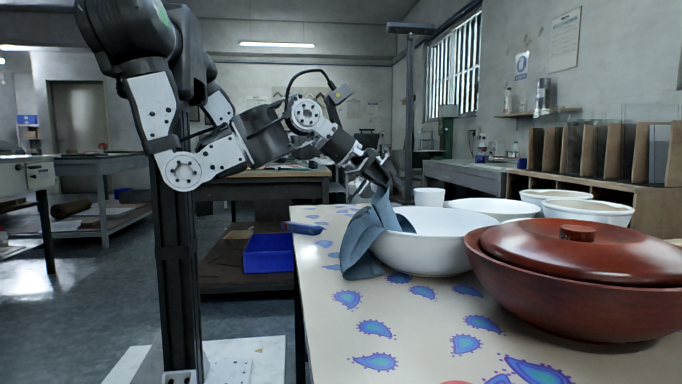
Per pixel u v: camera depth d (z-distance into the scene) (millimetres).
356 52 6900
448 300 547
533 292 396
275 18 6546
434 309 518
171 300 713
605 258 388
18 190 2400
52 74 6571
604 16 2298
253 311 2182
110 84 6712
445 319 489
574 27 2541
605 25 2292
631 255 389
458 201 1073
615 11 2219
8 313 2164
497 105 3540
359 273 649
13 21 6127
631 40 2117
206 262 2633
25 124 11261
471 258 481
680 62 1857
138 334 1926
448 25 4694
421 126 5707
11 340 1872
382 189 684
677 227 1481
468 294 568
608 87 2279
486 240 491
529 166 2323
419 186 5856
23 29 6161
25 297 2384
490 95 3664
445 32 4880
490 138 3680
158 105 524
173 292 712
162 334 720
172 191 687
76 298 2367
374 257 699
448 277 638
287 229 961
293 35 6718
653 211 1457
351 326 472
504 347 423
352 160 666
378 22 6784
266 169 2332
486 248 480
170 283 709
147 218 4783
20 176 2420
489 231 520
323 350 418
